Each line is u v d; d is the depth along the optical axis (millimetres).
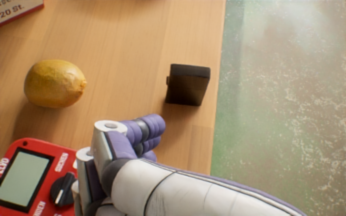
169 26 450
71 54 418
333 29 1711
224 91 1495
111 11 453
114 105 392
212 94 409
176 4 468
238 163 1351
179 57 429
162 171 128
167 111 394
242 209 113
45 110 382
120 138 155
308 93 1527
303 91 1530
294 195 1313
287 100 1502
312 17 1735
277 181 1332
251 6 1733
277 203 115
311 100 1512
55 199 301
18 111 378
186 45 439
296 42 1653
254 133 1416
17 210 307
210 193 118
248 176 1331
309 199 1311
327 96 1529
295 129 1441
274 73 1560
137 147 200
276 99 1499
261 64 1577
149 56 426
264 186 1319
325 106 1505
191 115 394
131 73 413
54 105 361
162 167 130
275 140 1410
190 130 386
